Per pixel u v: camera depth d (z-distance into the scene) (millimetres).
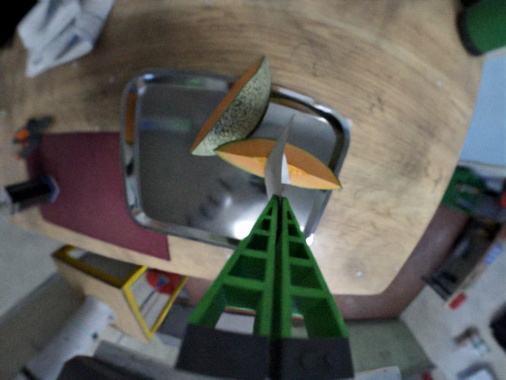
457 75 111
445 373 979
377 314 1817
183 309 1467
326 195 212
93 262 931
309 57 131
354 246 280
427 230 1144
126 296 378
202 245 267
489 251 774
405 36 98
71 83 93
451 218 1083
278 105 162
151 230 223
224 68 135
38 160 134
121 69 109
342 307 1638
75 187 182
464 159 626
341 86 149
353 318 1802
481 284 923
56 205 192
